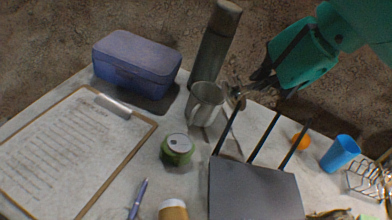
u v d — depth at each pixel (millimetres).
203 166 506
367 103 1159
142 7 1287
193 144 495
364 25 194
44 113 480
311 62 342
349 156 529
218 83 1270
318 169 597
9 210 325
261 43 1177
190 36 1275
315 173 582
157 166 474
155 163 477
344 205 526
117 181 424
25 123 450
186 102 647
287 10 1058
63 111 498
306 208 493
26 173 374
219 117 640
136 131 519
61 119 481
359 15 188
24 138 421
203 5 1207
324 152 657
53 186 375
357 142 1222
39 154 408
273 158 581
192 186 462
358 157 688
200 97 630
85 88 572
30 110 478
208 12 1207
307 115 1208
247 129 636
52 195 363
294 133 682
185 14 1254
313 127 1224
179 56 634
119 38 616
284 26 1098
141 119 551
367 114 1182
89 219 359
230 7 517
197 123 583
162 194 431
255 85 463
